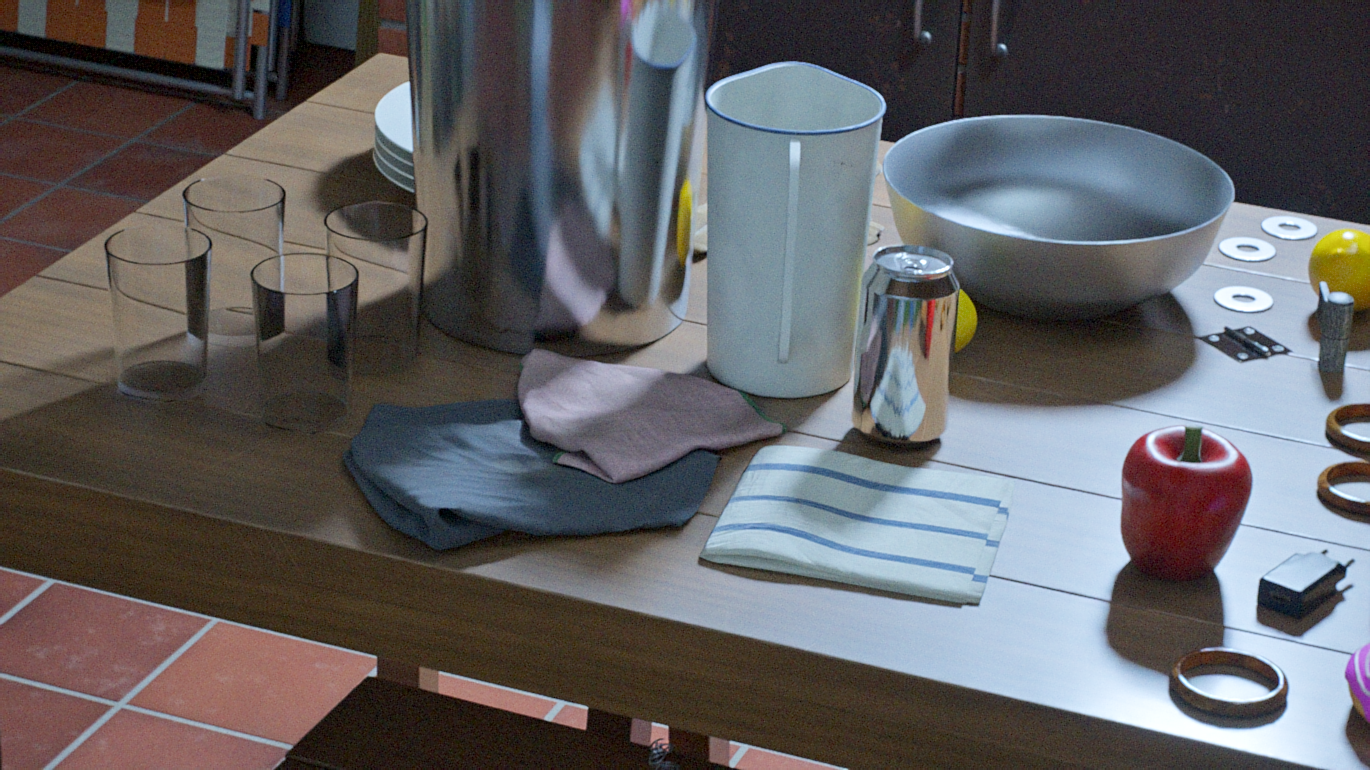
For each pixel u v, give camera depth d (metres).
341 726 2.461
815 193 2.234
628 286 2.341
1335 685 1.971
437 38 2.277
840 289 2.279
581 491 2.123
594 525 2.097
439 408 2.262
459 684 3.421
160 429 2.218
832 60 4.444
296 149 2.702
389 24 4.673
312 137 2.728
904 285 2.188
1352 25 4.163
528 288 2.326
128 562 2.209
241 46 4.855
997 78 4.366
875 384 2.218
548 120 2.265
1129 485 2.059
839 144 2.223
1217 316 2.469
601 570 2.062
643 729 2.742
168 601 2.209
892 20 4.390
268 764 3.264
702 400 2.283
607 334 2.351
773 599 2.038
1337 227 2.643
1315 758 1.893
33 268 4.360
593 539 2.100
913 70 4.406
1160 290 2.408
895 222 2.464
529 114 2.265
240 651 3.464
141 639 3.479
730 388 2.299
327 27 5.188
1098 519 2.156
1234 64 4.239
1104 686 1.958
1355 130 4.213
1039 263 2.364
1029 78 4.350
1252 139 4.268
